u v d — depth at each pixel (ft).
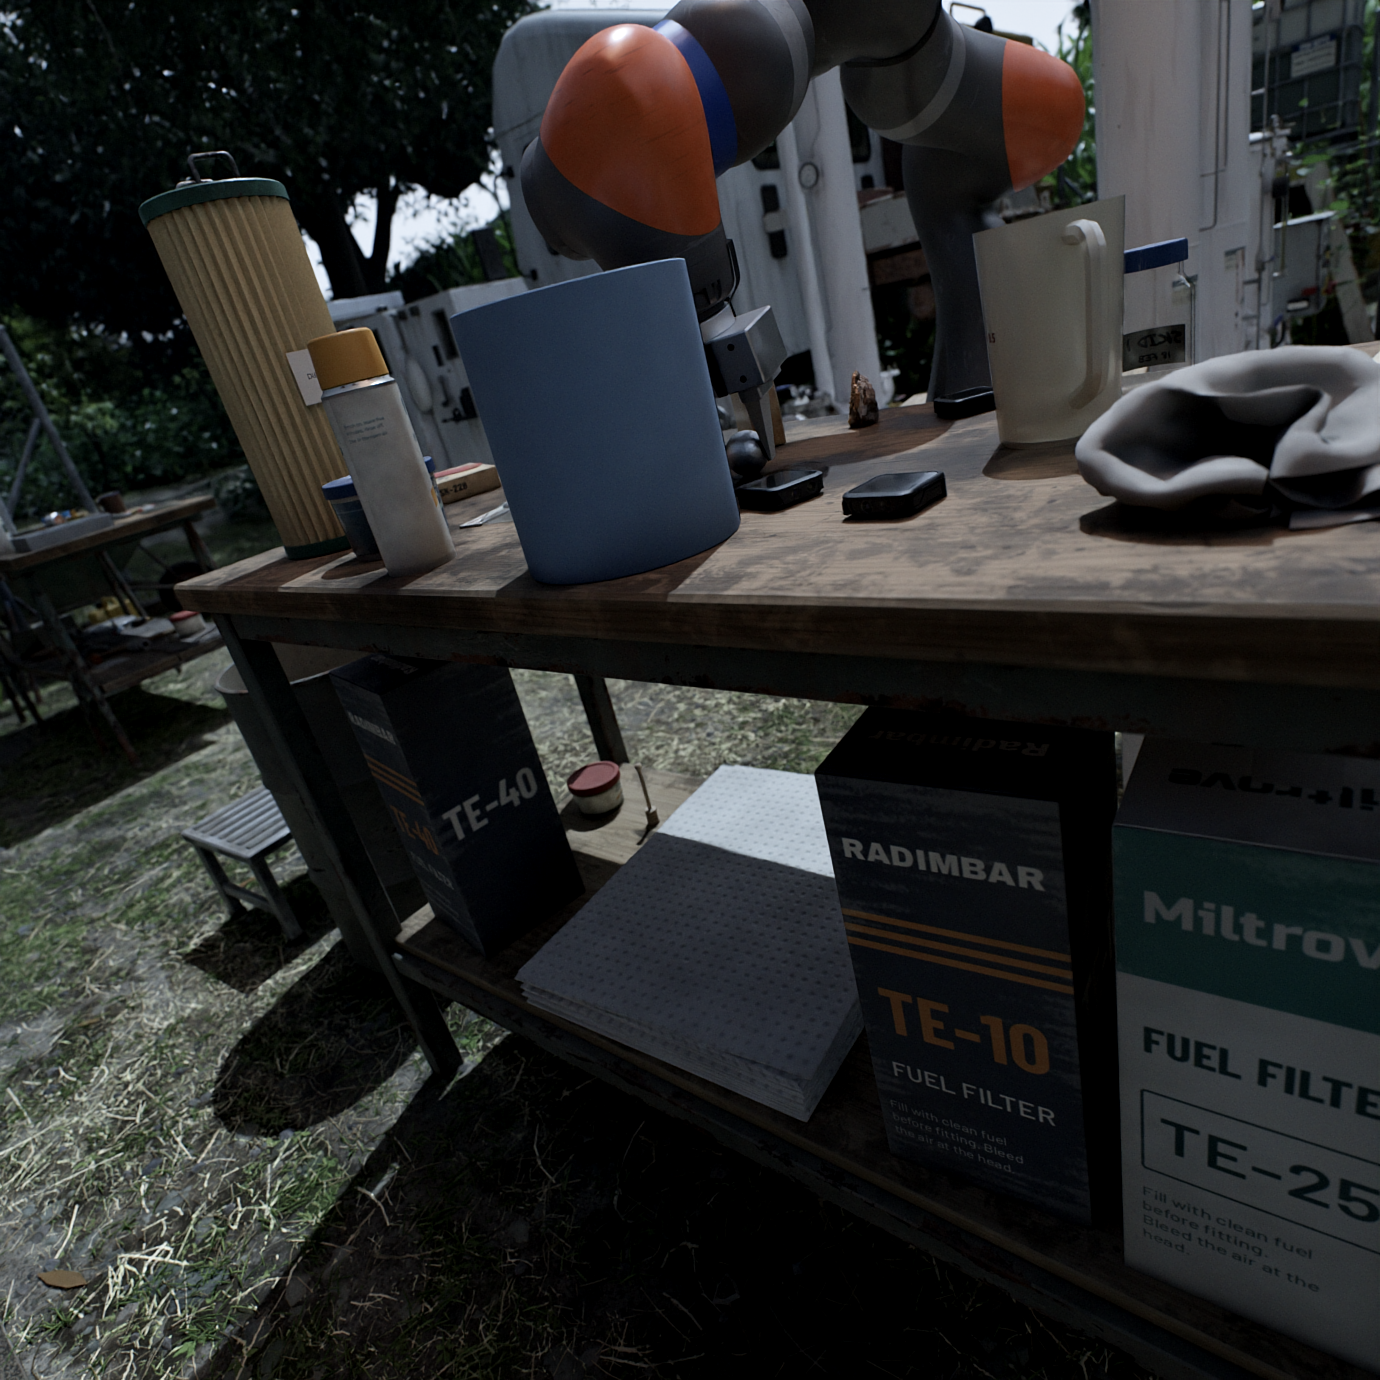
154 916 6.753
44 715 13.247
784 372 18.545
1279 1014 1.592
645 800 4.798
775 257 16.969
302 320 3.035
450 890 3.794
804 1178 2.675
